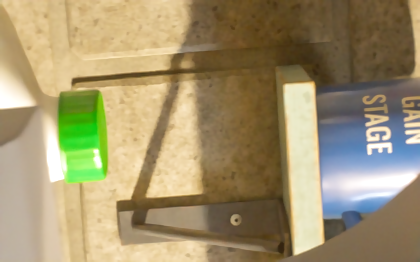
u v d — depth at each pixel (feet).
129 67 3.000
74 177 2.275
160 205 3.014
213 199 3.010
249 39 2.975
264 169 3.002
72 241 3.043
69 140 2.236
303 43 2.988
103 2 2.972
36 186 0.703
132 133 2.998
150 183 3.009
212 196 3.010
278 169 3.001
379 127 2.602
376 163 2.598
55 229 0.761
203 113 2.991
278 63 2.994
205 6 2.969
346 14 2.980
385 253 0.497
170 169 3.005
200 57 2.995
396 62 2.976
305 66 2.983
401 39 2.970
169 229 2.896
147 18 2.974
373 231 0.515
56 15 2.991
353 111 2.620
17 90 2.204
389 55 2.974
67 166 2.254
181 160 3.003
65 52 2.999
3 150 0.646
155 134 2.998
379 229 0.517
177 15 2.972
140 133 2.998
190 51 2.989
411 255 0.496
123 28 2.977
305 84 2.482
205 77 2.985
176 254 3.025
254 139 2.995
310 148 2.494
